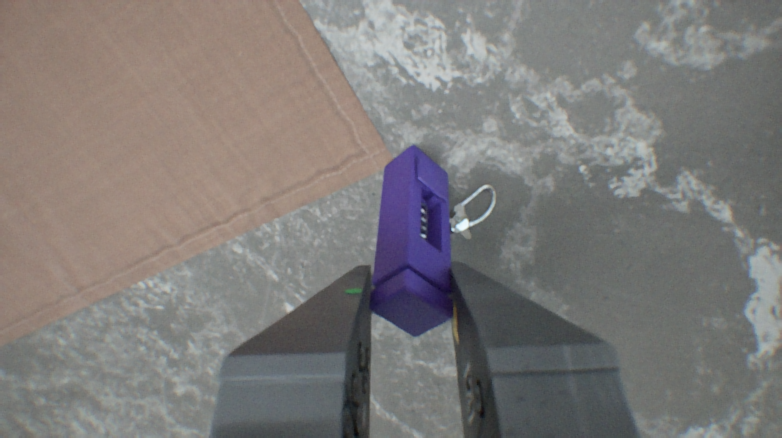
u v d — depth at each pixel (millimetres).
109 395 333
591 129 206
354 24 194
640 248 232
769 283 235
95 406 342
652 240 229
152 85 214
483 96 203
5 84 221
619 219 226
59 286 283
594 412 94
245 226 248
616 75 193
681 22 181
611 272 241
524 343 104
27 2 201
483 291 146
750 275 234
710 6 178
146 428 349
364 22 193
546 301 254
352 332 119
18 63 215
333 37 197
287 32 197
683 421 290
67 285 282
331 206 238
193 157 230
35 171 244
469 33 191
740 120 197
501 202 227
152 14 198
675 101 196
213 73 208
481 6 186
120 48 207
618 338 262
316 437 94
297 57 201
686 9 179
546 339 106
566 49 190
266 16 194
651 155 209
